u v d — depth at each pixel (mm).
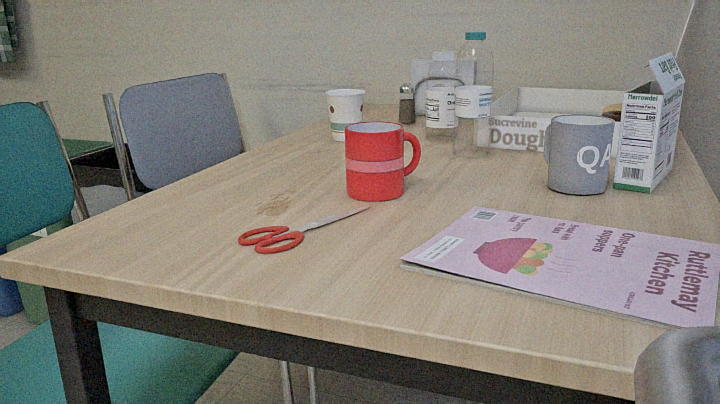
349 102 1140
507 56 1468
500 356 464
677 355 198
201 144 1533
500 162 991
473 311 516
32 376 980
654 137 791
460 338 475
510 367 464
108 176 1651
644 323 490
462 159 1015
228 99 1645
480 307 522
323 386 1652
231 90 1785
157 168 1394
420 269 591
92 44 1924
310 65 1667
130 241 689
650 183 809
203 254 648
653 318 487
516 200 800
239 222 742
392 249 650
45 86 2052
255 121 1786
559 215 741
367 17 1568
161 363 1007
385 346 501
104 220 760
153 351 1042
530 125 1049
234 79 1770
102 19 1881
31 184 1148
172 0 1768
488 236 666
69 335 690
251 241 667
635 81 1381
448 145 1117
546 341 468
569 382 449
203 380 964
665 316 490
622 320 496
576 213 746
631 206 767
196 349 1047
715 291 530
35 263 636
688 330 214
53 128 1216
